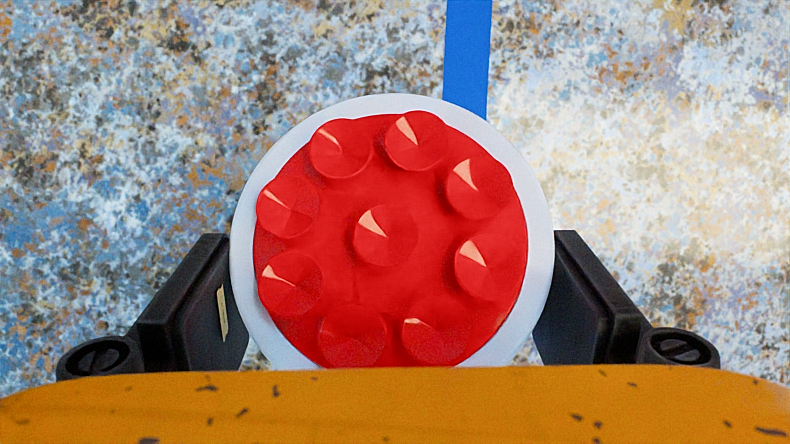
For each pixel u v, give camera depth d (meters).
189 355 0.095
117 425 0.051
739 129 0.222
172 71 0.209
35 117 0.208
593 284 0.102
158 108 0.210
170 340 0.091
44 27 0.205
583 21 0.215
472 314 0.111
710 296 0.228
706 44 0.219
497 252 0.111
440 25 0.213
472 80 0.215
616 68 0.218
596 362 0.097
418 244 0.111
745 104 0.222
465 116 0.123
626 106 0.219
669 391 0.056
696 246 0.226
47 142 0.209
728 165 0.223
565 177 0.220
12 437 0.050
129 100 0.209
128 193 0.212
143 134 0.211
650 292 0.226
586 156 0.220
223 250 0.117
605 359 0.096
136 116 0.210
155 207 0.213
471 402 0.055
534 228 0.116
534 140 0.219
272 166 0.123
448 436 0.050
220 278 0.113
